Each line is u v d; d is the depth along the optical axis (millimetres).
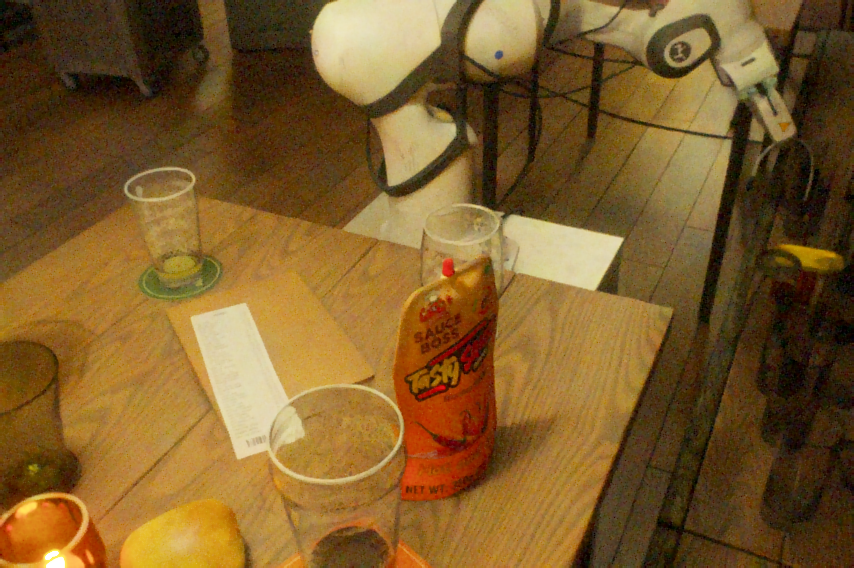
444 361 596
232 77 3574
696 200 2677
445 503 655
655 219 2480
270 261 955
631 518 1565
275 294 893
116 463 700
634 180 2689
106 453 710
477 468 663
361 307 876
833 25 3933
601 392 756
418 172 939
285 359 801
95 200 2678
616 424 722
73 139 3082
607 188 2652
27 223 2566
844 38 2432
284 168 2832
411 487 649
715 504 1022
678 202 2562
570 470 679
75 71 3392
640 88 3342
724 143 2899
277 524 642
